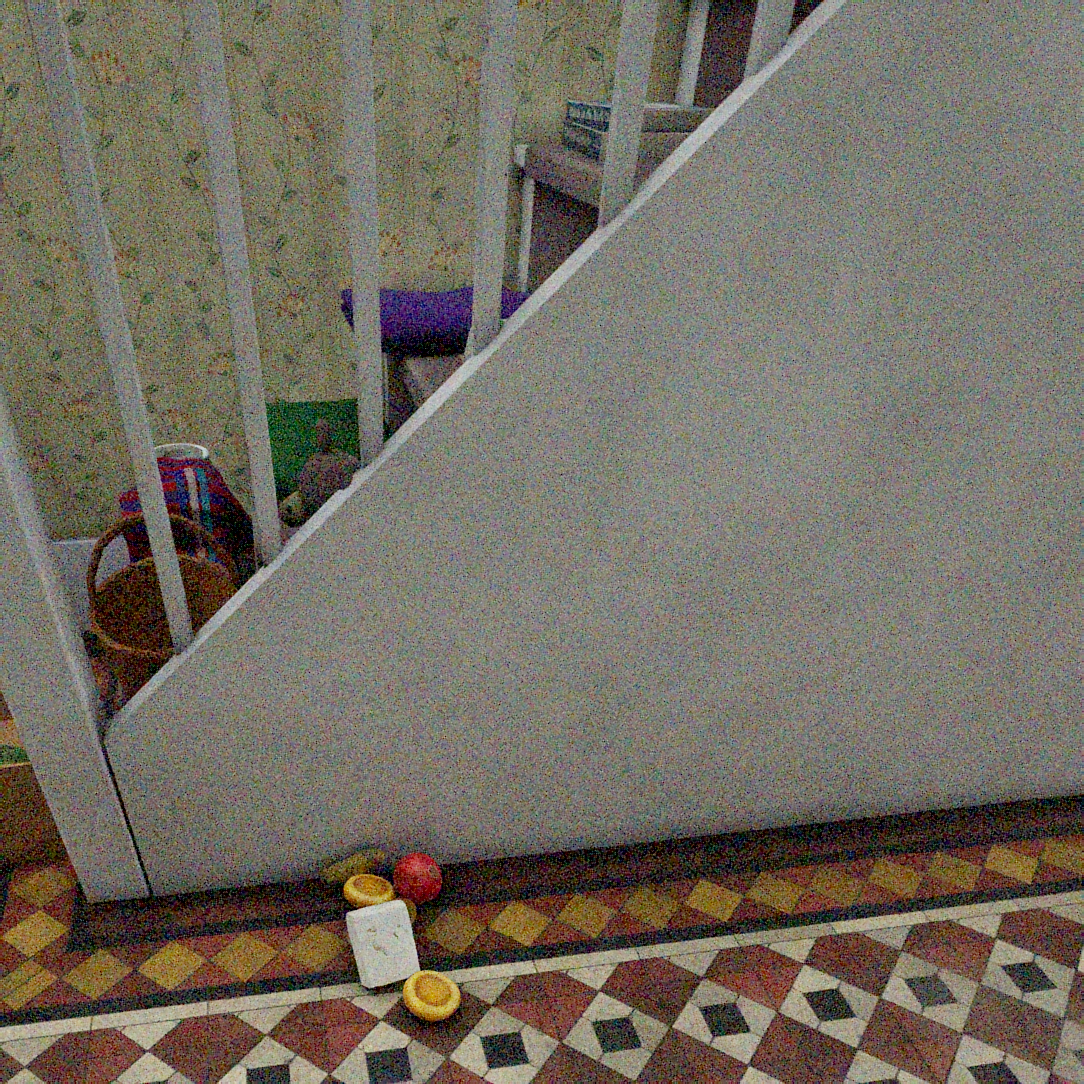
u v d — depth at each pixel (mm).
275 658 1023
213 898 1262
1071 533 1088
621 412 890
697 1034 1101
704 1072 1061
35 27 647
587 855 1338
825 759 1298
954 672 1219
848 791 1357
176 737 1078
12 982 1149
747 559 1036
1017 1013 1131
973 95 752
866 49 717
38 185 1289
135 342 1450
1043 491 1039
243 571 1583
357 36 679
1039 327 901
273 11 1202
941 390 931
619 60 726
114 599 1233
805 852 1348
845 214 799
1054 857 1346
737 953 1199
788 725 1237
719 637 1109
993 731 1317
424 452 885
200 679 1026
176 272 1392
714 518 991
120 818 1147
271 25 1211
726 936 1221
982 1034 1106
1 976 1156
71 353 1445
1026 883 1304
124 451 1565
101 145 1270
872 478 989
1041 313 891
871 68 727
